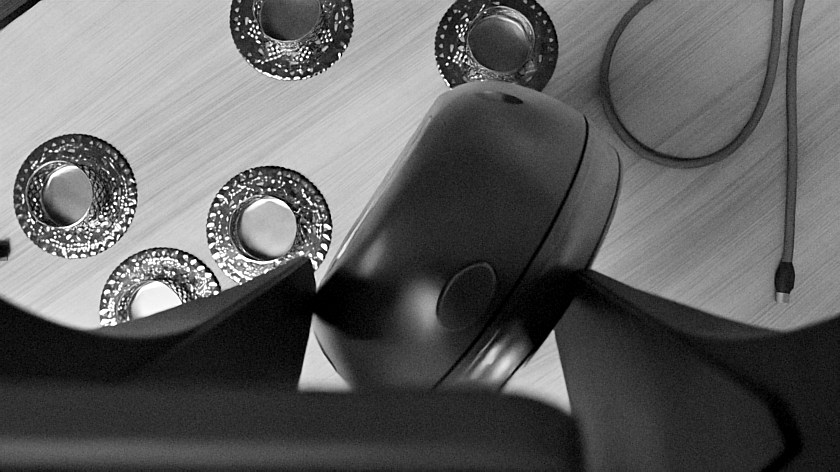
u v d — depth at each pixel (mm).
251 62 396
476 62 379
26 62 395
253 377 105
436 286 123
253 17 378
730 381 65
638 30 401
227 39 397
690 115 400
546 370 396
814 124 401
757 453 60
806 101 402
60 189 391
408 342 128
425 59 399
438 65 397
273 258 392
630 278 398
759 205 400
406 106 398
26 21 396
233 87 397
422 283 124
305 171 396
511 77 398
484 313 123
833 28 403
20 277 393
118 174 394
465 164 127
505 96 143
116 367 64
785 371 57
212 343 87
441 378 130
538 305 125
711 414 69
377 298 128
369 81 398
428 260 124
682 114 400
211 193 395
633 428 95
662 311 92
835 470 50
